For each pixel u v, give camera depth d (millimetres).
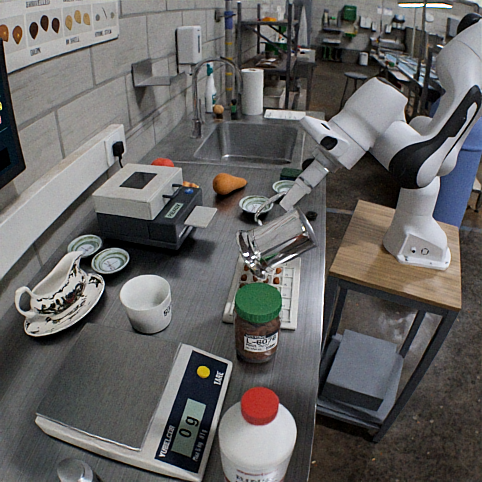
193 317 751
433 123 795
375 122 589
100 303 775
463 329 1840
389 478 1211
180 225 905
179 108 1738
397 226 1008
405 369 1659
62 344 676
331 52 9557
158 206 896
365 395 1302
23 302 764
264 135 1750
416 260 1001
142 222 891
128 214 888
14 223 690
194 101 1470
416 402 1500
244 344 632
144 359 581
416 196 921
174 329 724
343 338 1529
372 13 8582
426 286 926
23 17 607
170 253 920
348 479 1230
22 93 695
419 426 1395
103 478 463
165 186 915
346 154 620
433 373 1623
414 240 980
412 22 8437
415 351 1745
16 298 622
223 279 845
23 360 632
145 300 768
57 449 492
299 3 7537
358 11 8644
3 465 445
